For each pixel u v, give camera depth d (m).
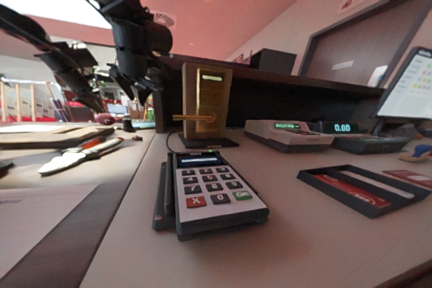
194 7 2.139
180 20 2.488
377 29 1.252
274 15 2.223
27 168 0.225
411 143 0.619
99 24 2.814
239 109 0.782
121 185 0.193
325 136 0.376
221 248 0.114
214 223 0.105
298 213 0.158
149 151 0.335
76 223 0.130
